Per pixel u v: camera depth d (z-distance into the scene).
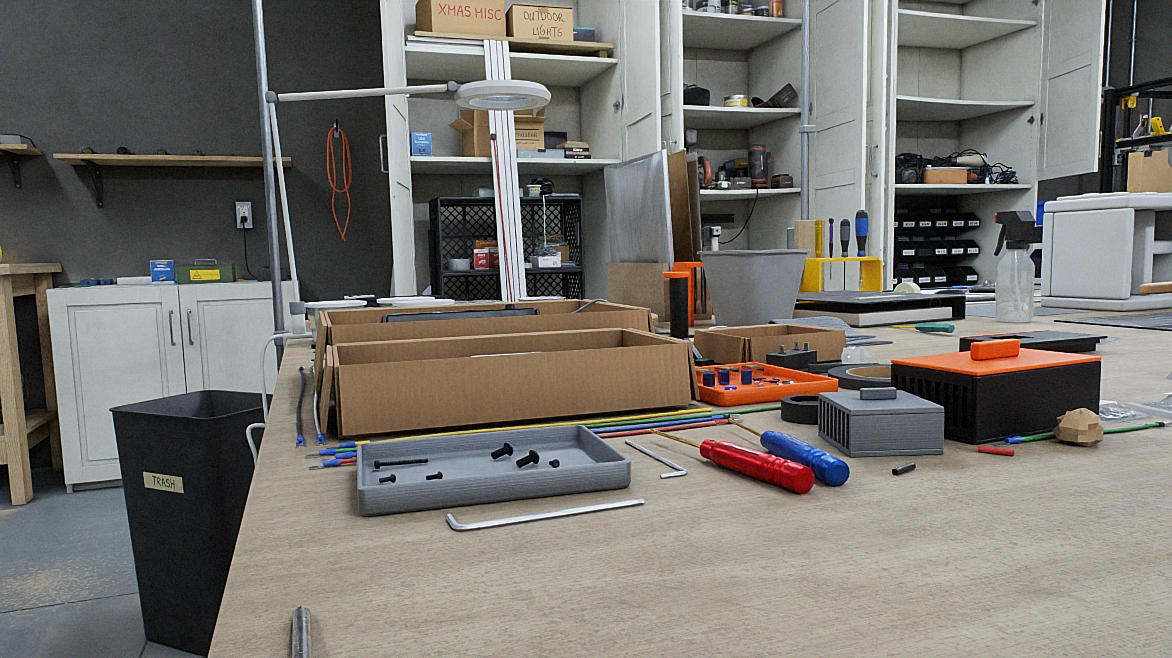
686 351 0.666
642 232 1.583
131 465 1.825
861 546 0.356
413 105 3.895
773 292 1.213
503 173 3.428
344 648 0.275
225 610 0.307
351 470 0.505
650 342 0.740
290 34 3.709
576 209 3.728
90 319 3.096
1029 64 4.487
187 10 3.563
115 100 3.505
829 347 0.914
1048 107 4.368
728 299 1.262
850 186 3.615
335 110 3.803
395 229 2.884
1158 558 0.335
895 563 0.336
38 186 3.442
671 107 3.249
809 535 0.371
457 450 0.524
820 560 0.341
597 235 4.040
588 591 0.316
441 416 0.601
